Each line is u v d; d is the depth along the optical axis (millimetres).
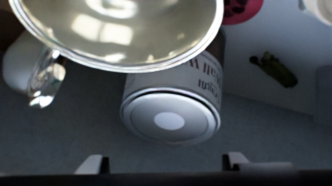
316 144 852
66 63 817
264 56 751
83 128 770
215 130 695
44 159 733
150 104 666
